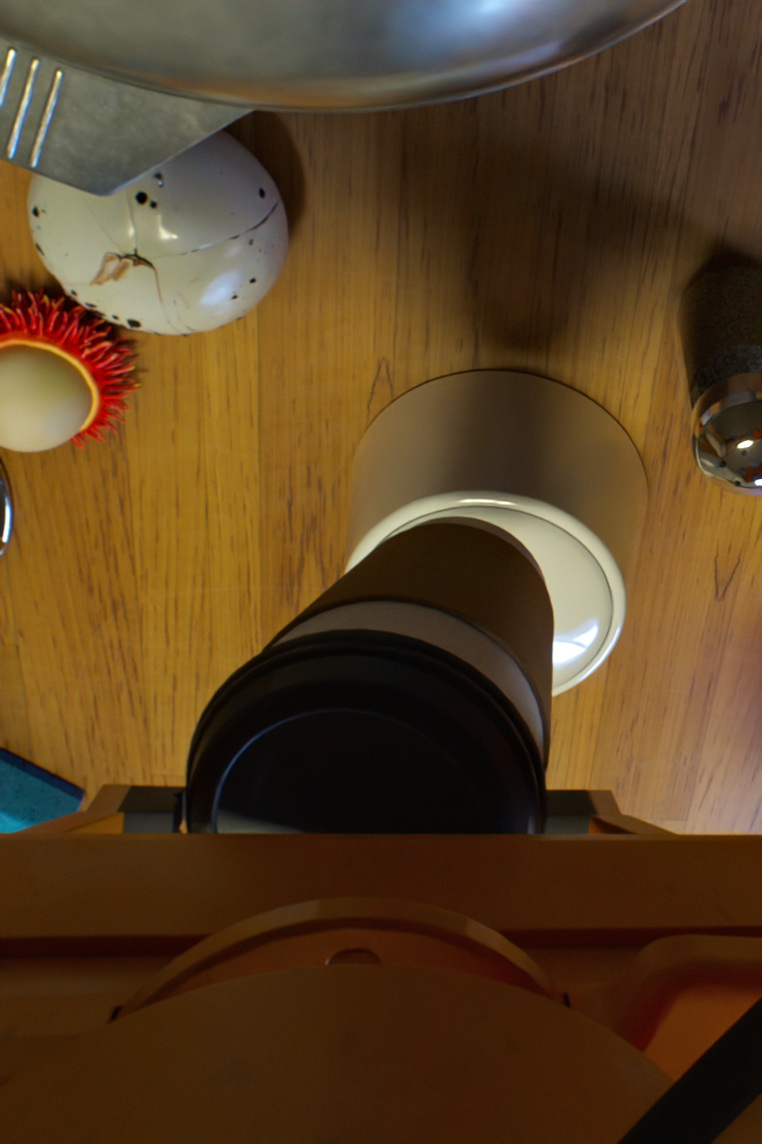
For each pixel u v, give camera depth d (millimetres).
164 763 528
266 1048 109
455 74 266
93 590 482
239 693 245
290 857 207
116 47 253
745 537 492
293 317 431
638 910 202
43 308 422
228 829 246
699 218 424
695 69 399
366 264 424
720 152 413
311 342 436
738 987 164
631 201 419
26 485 456
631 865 217
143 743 522
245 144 400
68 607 485
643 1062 129
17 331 402
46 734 515
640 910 202
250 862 204
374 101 274
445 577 284
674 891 209
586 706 530
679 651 518
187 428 450
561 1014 126
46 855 200
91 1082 109
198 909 188
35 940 176
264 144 401
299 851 210
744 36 395
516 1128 104
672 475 475
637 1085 123
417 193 413
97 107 287
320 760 243
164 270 368
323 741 242
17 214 406
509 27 256
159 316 377
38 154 291
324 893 197
